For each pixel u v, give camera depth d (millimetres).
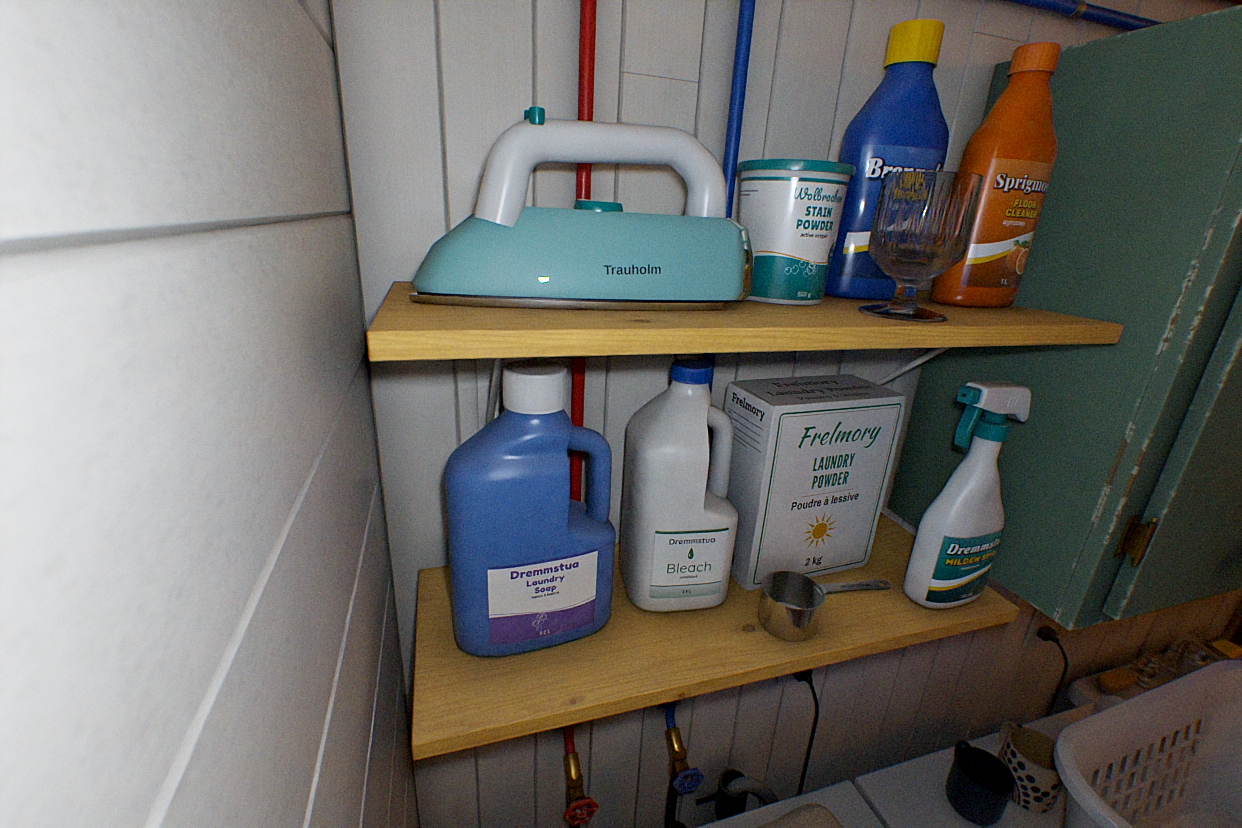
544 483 487
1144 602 644
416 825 813
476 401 643
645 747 939
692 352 404
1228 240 500
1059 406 648
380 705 539
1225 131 497
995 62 697
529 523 494
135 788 135
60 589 114
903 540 785
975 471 605
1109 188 587
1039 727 1096
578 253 435
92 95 135
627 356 681
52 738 109
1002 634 1166
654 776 973
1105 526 609
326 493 365
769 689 987
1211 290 515
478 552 493
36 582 107
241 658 207
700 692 533
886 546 768
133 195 151
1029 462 686
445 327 354
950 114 703
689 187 491
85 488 124
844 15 619
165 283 166
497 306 433
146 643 144
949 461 796
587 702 497
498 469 475
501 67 536
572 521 537
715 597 616
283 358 284
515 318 396
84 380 126
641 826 1011
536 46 540
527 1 524
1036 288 665
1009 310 594
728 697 961
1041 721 1110
